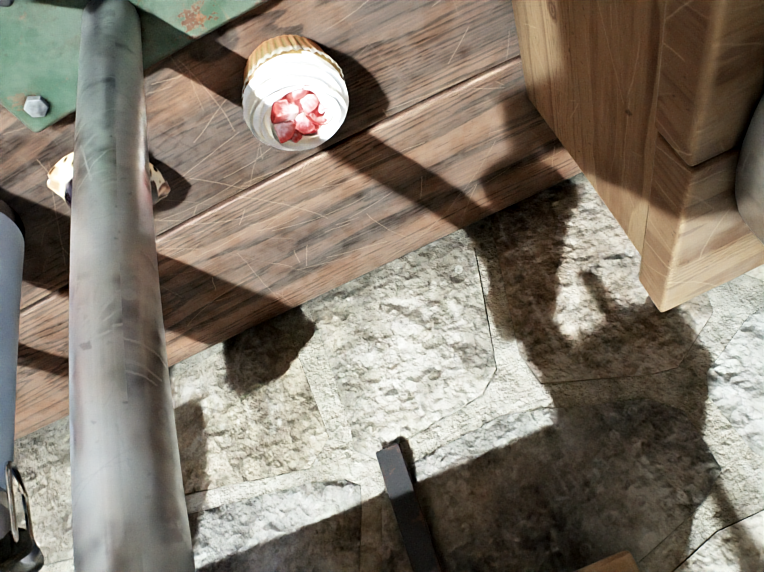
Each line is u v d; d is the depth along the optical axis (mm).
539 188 541
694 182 231
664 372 445
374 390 516
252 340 585
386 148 442
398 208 503
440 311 531
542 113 418
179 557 136
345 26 348
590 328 479
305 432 519
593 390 457
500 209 549
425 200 506
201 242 461
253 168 418
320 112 337
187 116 365
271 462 516
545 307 502
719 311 452
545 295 507
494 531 427
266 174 426
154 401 158
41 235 402
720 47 171
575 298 496
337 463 499
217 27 311
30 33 278
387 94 401
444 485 455
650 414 429
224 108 369
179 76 340
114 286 173
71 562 535
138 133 225
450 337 515
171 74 337
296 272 531
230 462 528
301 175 437
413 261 565
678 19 181
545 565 404
